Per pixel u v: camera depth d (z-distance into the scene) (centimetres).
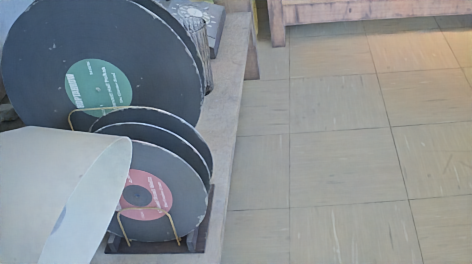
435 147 108.9
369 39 150.8
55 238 37.6
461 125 114.3
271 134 117.6
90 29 66.6
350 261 86.4
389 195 98.6
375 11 144.5
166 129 64.5
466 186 98.4
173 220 64.3
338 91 129.7
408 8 143.9
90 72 70.2
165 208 63.2
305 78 136.0
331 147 112.1
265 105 127.3
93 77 70.6
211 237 67.9
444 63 136.6
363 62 140.4
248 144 115.2
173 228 64.5
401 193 98.7
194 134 64.8
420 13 144.7
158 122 63.9
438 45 144.9
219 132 87.1
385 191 99.6
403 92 127.0
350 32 155.3
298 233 92.7
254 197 101.3
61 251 37.4
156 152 58.2
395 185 100.7
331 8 144.2
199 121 90.1
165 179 60.5
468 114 117.4
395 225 92.1
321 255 88.0
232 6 125.4
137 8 65.0
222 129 87.7
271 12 144.7
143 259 65.3
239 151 113.5
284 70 140.2
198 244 66.4
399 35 151.5
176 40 67.5
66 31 66.7
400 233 90.4
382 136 113.7
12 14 109.4
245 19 122.7
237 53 109.2
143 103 72.9
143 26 66.4
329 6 143.8
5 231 26.6
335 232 92.1
